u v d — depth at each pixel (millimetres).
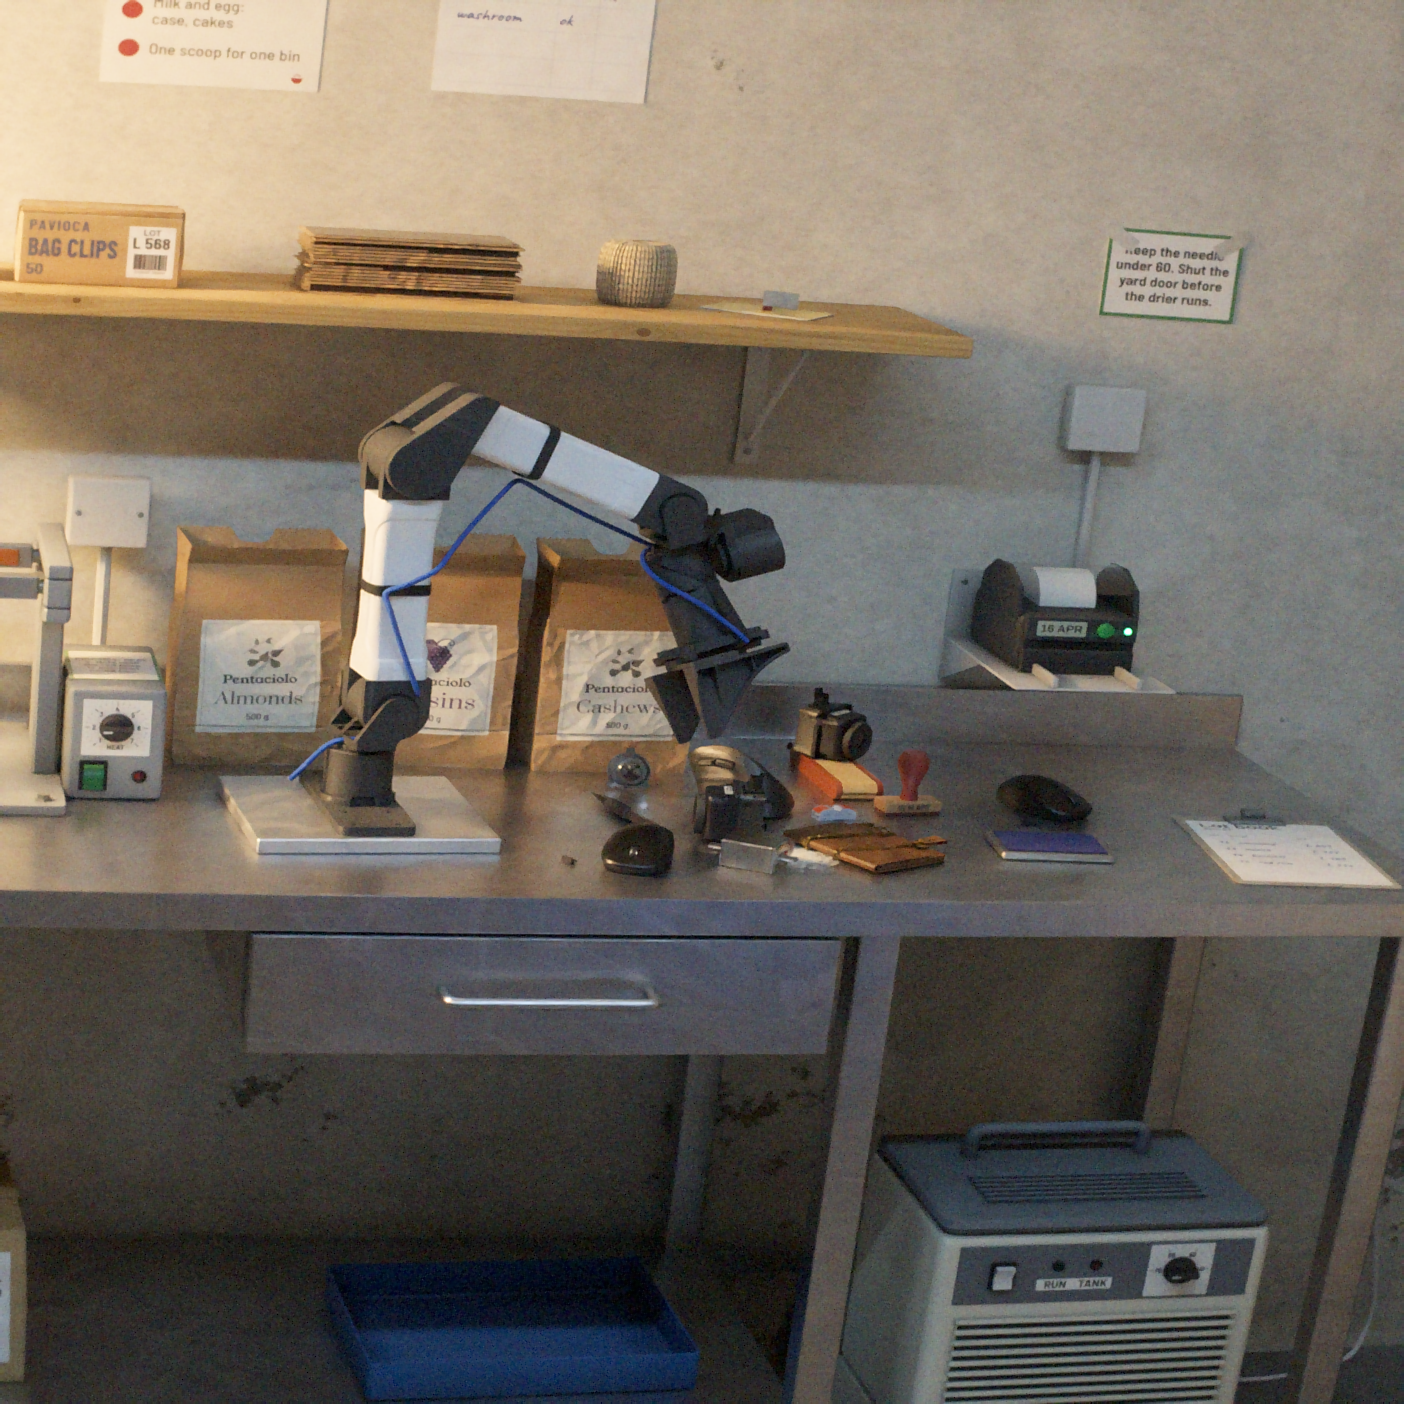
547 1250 3507
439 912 2771
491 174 3177
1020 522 3427
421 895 2764
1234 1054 3703
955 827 3131
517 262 3034
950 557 3422
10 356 3125
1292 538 3507
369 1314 3290
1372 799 3636
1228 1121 3731
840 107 3236
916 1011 3588
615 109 3184
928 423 3368
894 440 3365
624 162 3204
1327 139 3367
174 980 3375
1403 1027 3066
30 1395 3027
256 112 3103
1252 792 3366
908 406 3357
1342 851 3147
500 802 3082
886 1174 3210
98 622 3199
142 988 3369
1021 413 3388
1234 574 3505
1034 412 3391
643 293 3089
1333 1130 3770
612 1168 3565
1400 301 3446
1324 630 3552
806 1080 3584
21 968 3331
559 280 3229
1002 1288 3058
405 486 2840
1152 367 3405
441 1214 3535
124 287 2944
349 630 3296
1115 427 3382
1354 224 3405
